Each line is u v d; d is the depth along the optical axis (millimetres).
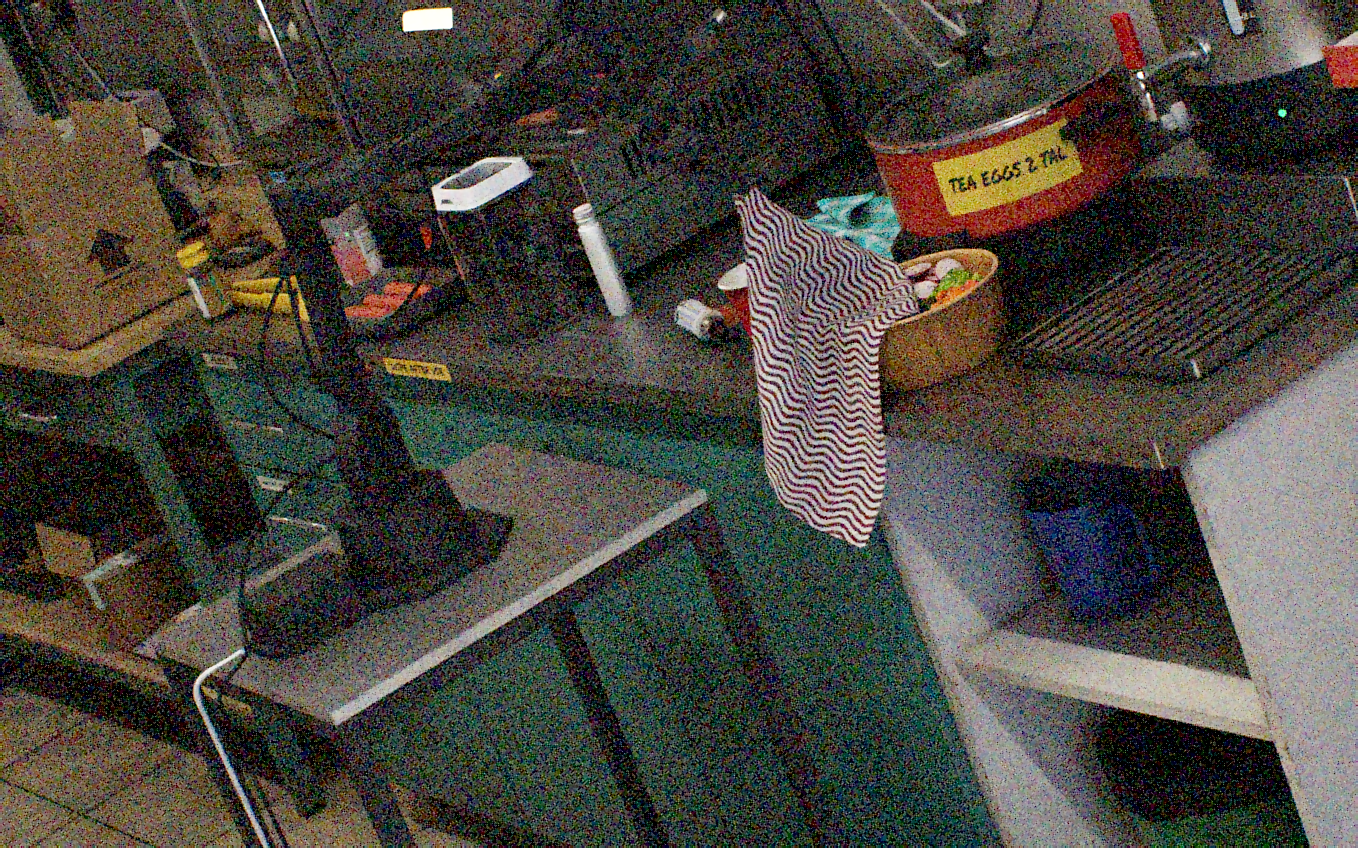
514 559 3258
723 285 3321
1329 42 2969
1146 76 2973
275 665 3226
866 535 3144
